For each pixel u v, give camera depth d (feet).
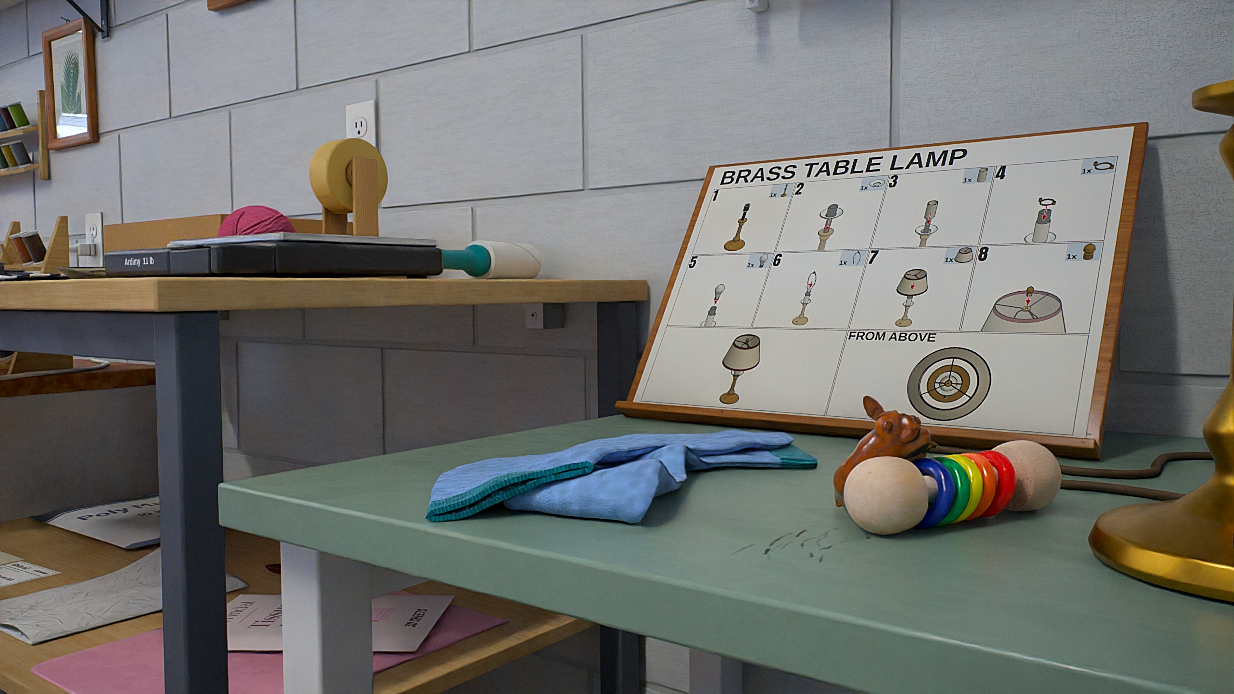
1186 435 2.749
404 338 4.787
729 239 3.355
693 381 3.122
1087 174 2.738
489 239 4.400
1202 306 2.712
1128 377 2.843
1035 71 2.952
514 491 1.804
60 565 4.386
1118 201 2.646
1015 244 2.748
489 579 1.655
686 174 3.736
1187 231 2.727
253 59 5.473
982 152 2.969
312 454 5.294
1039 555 1.533
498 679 4.485
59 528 5.079
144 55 6.206
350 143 4.002
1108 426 2.870
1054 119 2.925
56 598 3.898
